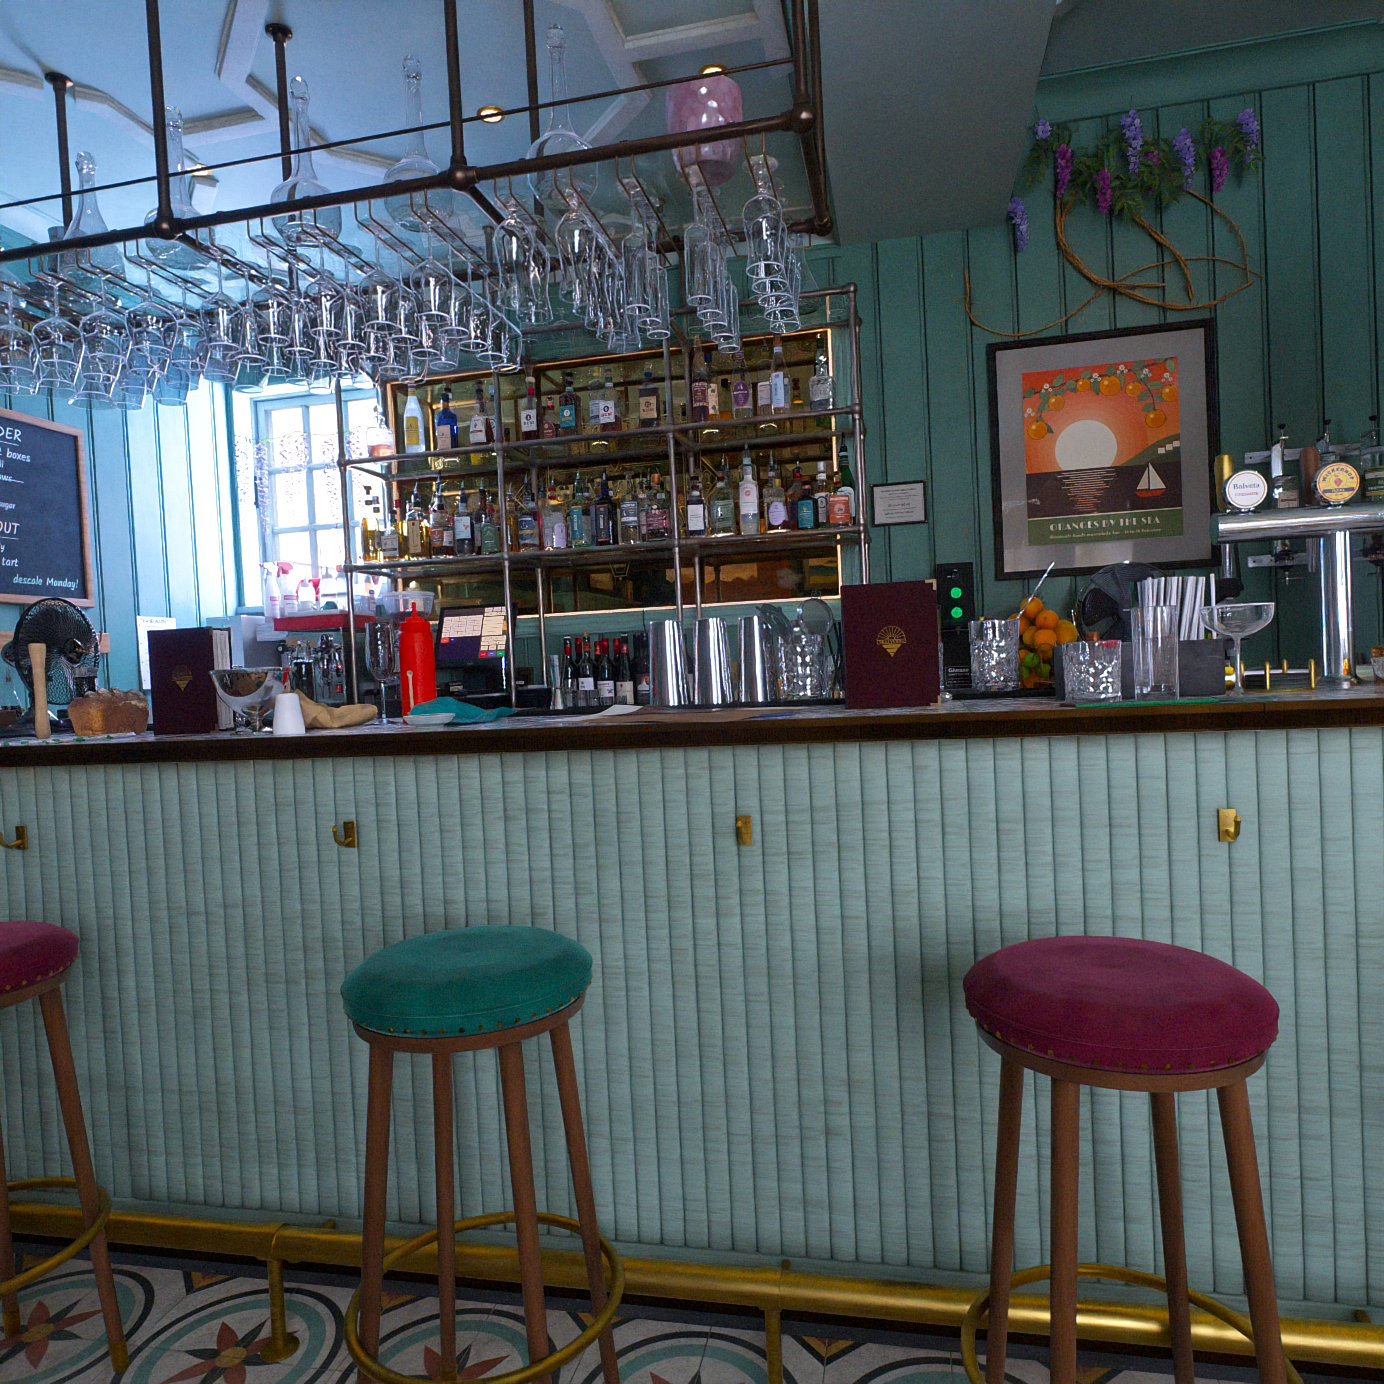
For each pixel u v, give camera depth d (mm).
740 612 3966
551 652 4186
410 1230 1788
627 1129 1692
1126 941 1249
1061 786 1513
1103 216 3639
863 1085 1598
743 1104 1644
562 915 1703
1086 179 3648
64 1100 1593
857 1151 1605
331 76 2754
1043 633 3265
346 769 1786
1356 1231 1445
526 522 3771
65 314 2447
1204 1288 1494
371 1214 1267
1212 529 1818
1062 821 1514
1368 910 1425
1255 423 3553
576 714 2057
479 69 2755
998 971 1162
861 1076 1598
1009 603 3765
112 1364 1628
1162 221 3596
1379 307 3452
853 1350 1595
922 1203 1584
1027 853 1530
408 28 2566
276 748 1744
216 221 2086
